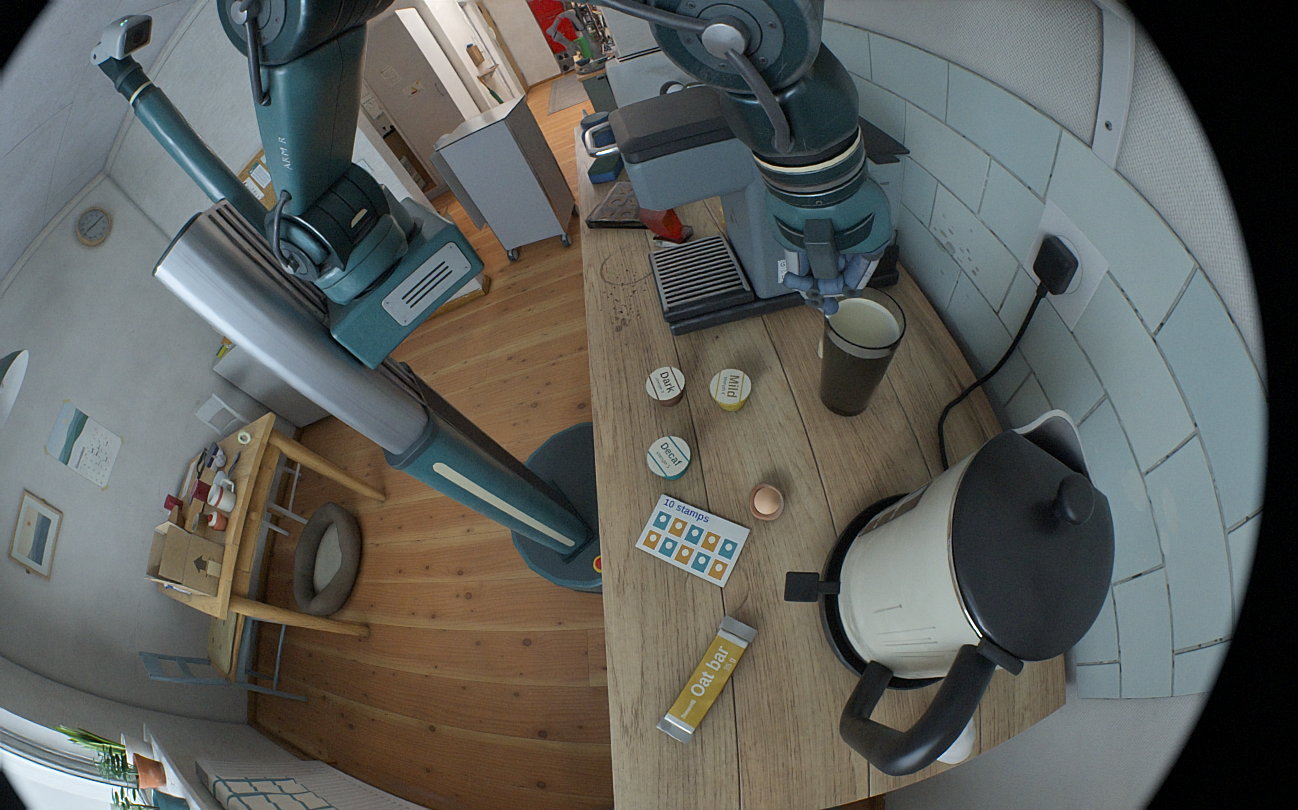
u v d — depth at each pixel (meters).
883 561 0.198
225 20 0.078
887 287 0.423
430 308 0.465
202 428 1.732
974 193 0.237
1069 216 0.125
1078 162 0.090
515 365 1.917
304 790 0.738
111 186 0.957
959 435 0.308
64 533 0.719
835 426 0.375
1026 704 0.149
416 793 1.025
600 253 0.663
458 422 0.724
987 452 0.129
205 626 1.403
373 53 2.366
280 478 2.249
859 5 0.232
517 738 1.063
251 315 0.329
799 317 0.455
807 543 0.334
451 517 1.614
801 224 0.179
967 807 0.217
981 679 0.093
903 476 0.320
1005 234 0.216
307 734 1.288
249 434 1.231
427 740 1.141
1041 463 0.109
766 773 0.240
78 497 0.852
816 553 0.326
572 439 1.279
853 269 0.205
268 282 0.341
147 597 1.115
